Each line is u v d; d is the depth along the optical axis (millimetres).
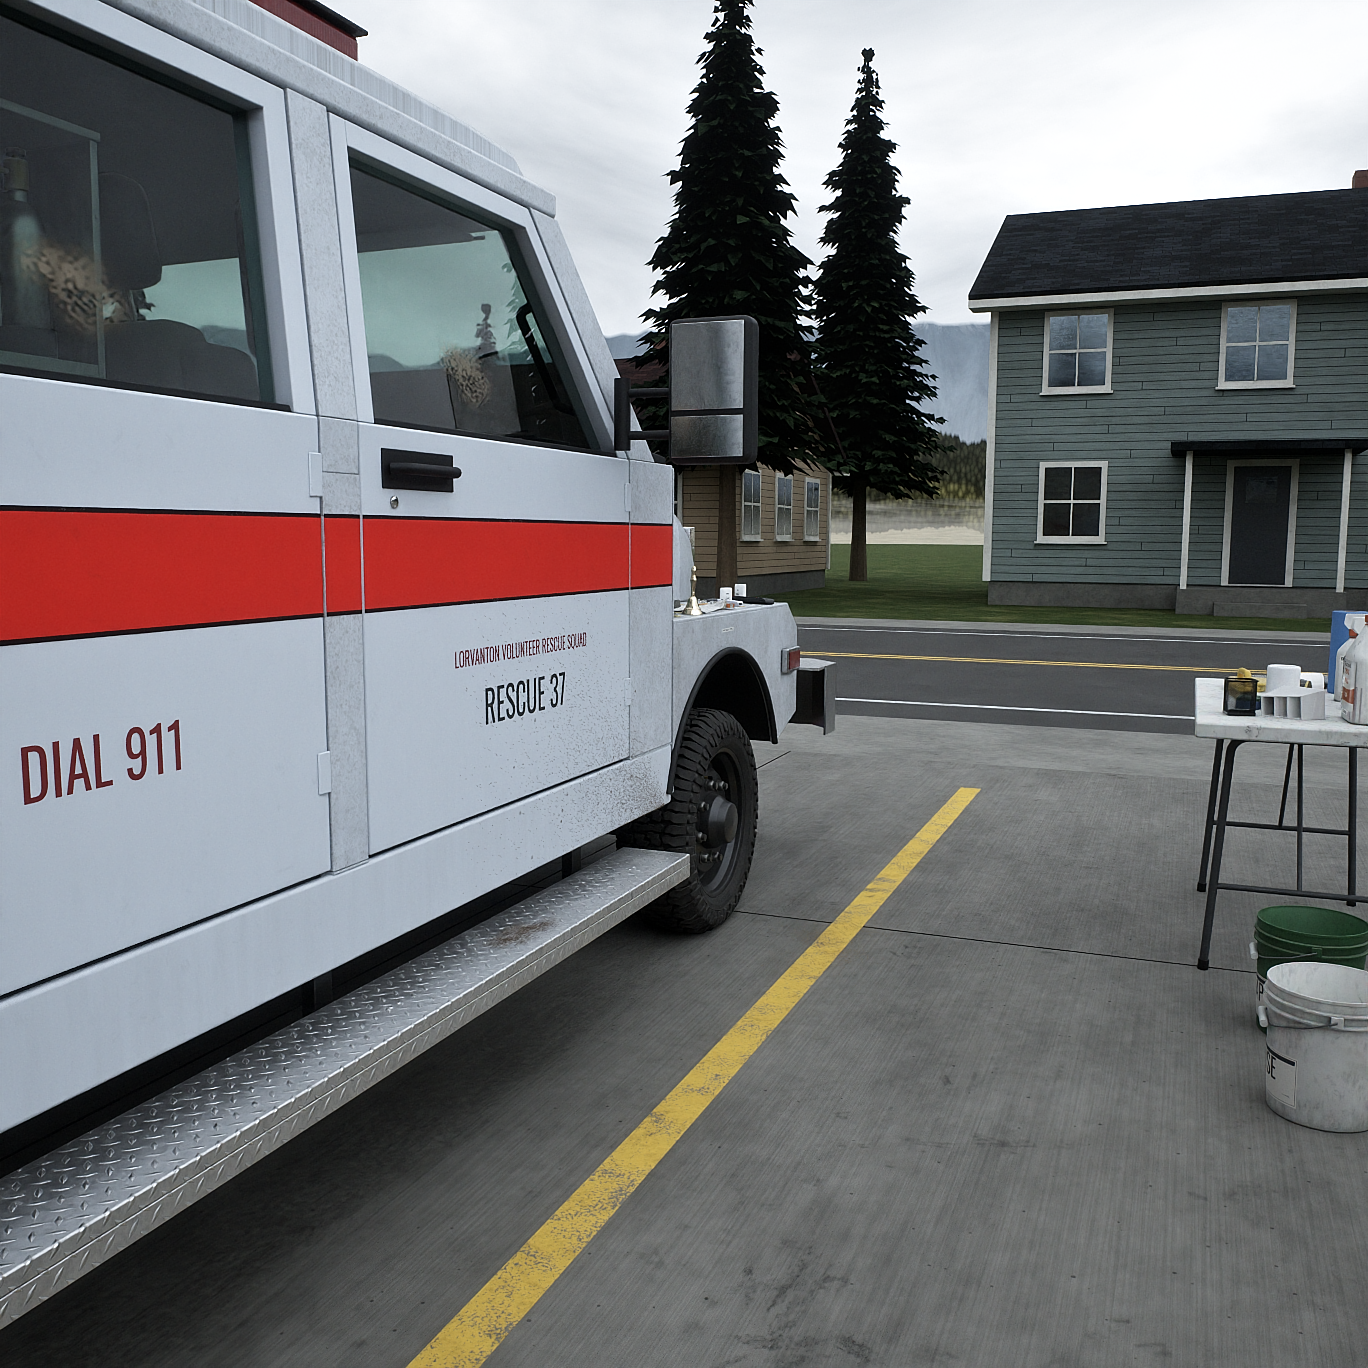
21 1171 1592
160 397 1723
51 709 1582
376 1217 2277
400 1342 1919
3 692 1515
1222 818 3546
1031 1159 2503
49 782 1585
